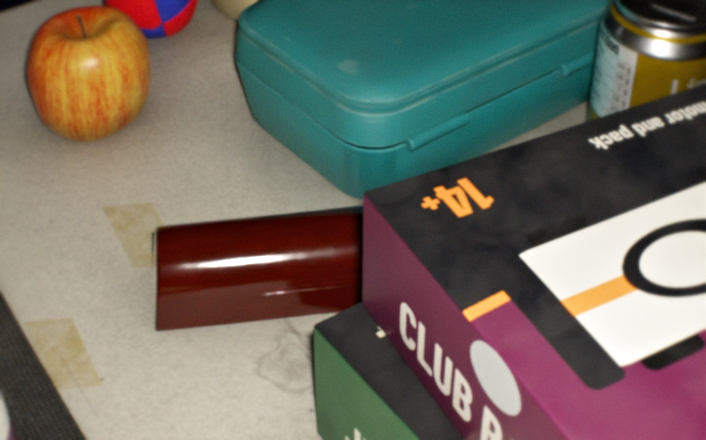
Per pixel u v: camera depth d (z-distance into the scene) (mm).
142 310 569
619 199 432
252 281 551
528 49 632
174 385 532
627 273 401
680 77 561
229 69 735
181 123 690
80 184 646
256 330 560
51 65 641
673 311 386
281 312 563
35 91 658
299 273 553
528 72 640
